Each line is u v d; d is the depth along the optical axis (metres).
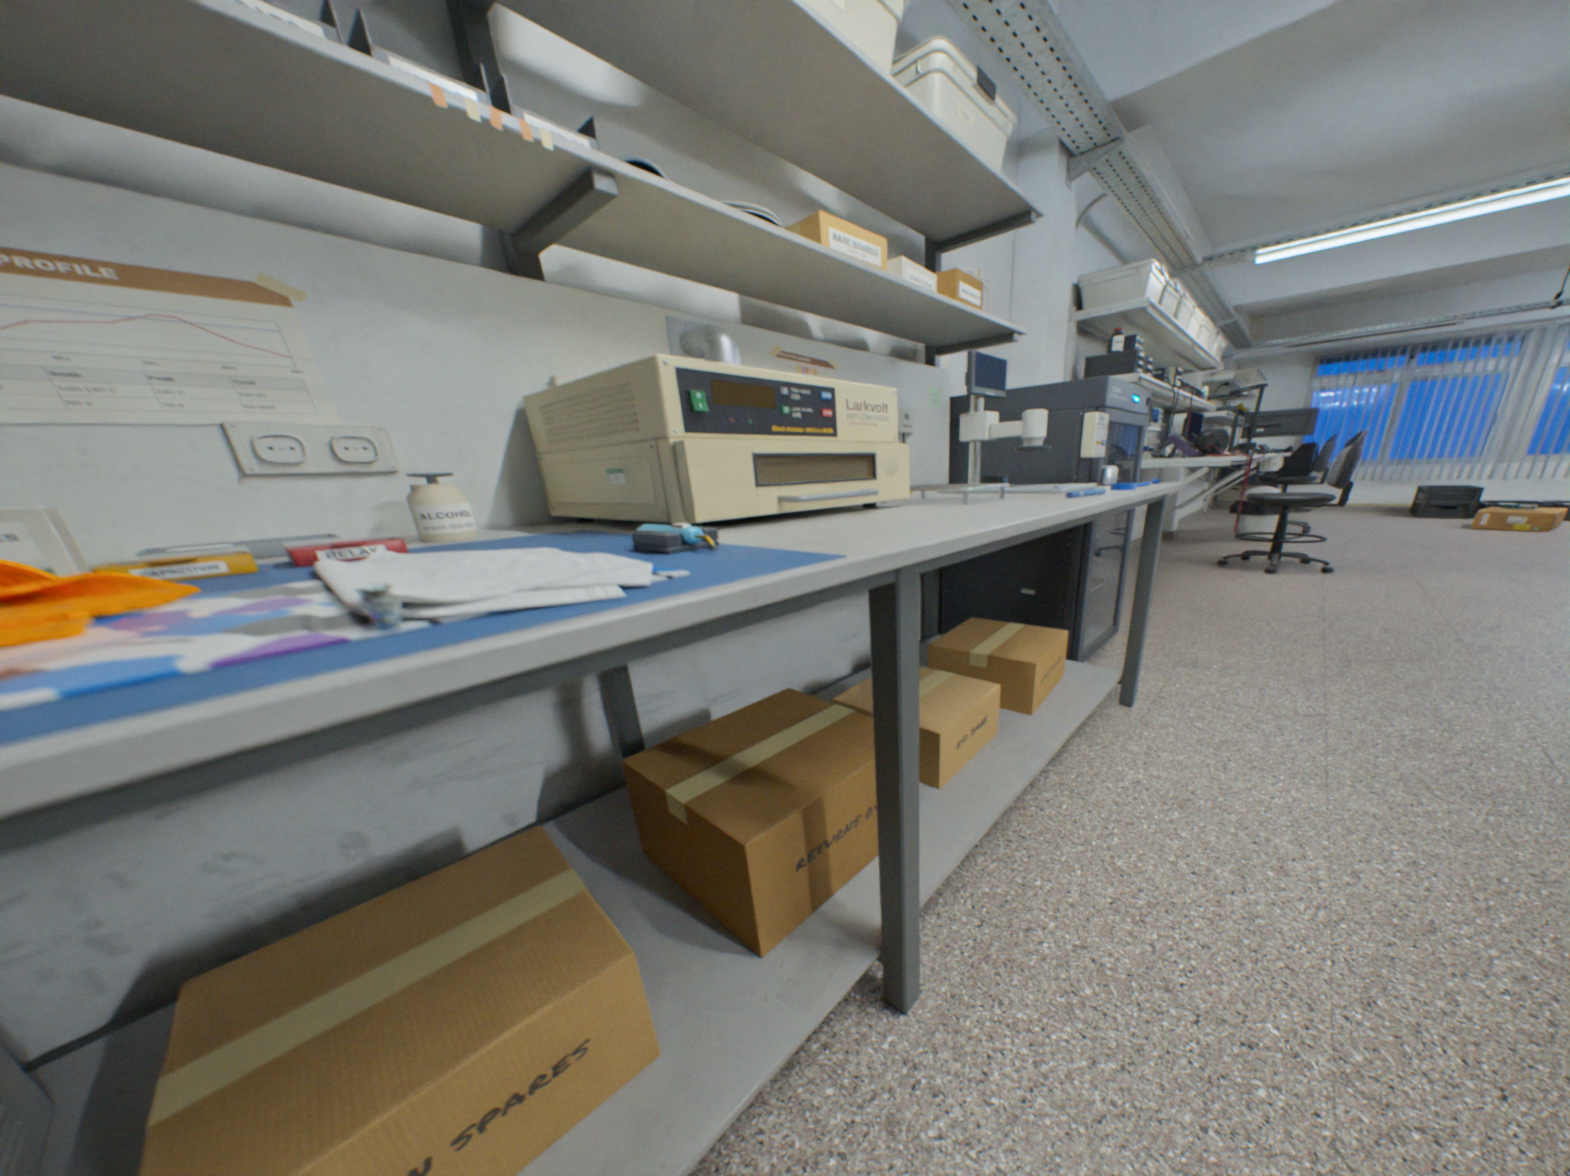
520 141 0.595
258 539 0.612
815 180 1.304
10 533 0.460
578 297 0.885
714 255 0.925
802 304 1.216
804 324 1.363
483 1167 0.482
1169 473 4.883
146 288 0.568
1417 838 1.047
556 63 0.867
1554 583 2.894
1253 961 0.807
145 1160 0.393
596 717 1.134
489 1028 0.478
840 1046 0.711
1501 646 2.023
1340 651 2.037
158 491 0.599
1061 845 1.067
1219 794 1.207
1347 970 0.787
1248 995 0.757
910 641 0.561
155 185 0.606
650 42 0.828
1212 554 4.131
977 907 0.925
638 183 0.690
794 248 0.909
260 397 0.642
